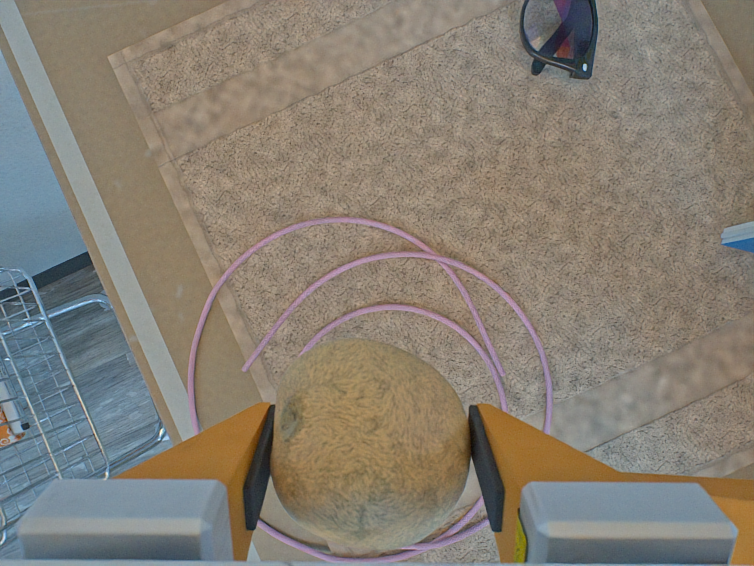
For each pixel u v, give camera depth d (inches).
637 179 13.71
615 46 13.95
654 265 13.56
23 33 14.20
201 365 13.60
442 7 14.04
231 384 13.57
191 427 13.49
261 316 13.51
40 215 38.30
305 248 13.61
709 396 13.34
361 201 13.69
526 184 13.70
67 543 3.32
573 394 13.35
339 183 13.72
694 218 13.64
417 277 13.57
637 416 13.31
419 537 4.86
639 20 14.00
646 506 3.41
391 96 13.87
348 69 13.94
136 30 14.20
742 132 13.79
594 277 13.55
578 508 3.39
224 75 13.94
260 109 13.87
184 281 13.75
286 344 13.46
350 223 13.65
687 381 13.37
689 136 13.78
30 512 3.38
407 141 13.79
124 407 52.43
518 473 4.04
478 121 13.82
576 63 13.23
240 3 14.07
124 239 13.82
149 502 3.46
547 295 13.52
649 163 13.74
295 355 13.44
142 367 13.60
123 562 3.02
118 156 13.97
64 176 13.94
